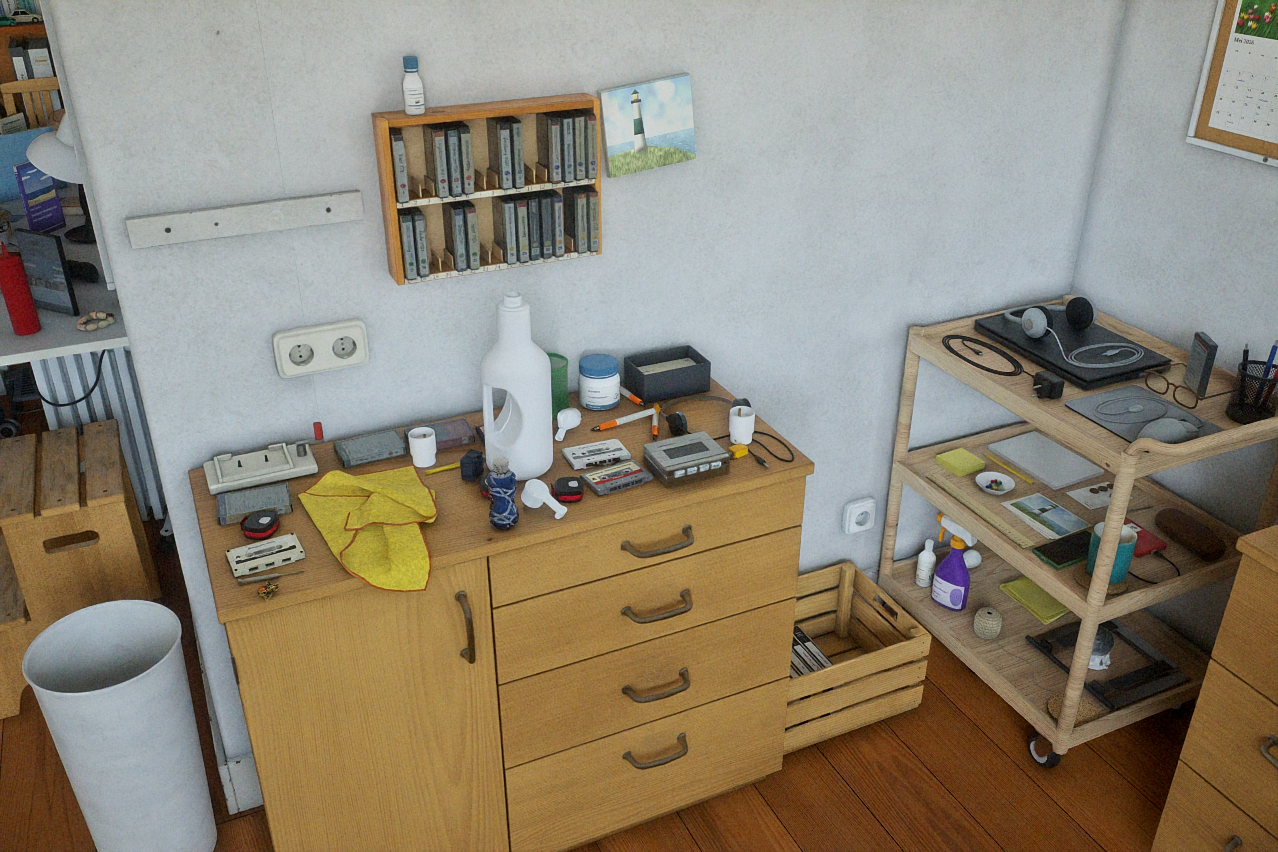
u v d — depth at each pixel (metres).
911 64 2.126
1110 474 2.491
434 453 1.849
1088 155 2.420
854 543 2.641
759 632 1.999
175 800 1.967
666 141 1.953
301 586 1.558
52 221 3.086
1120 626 2.487
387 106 1.747
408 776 1.795
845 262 2.265
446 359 1.980
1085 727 2.194
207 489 1.789
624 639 1.866
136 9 1.547
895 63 2.109
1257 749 1.758
